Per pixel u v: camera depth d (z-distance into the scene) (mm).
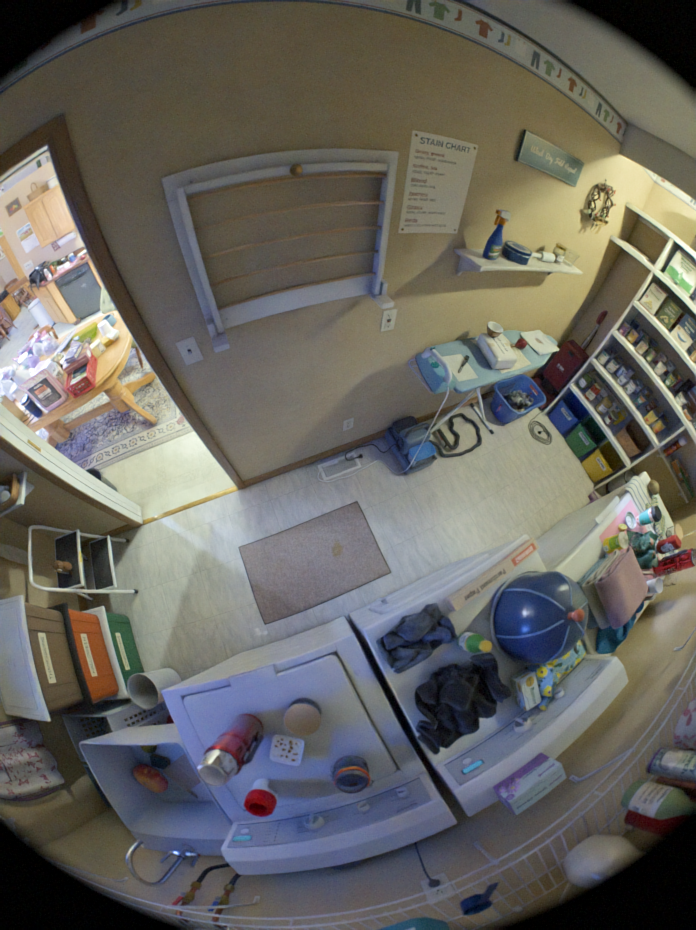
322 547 1754
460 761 497
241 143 427
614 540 869
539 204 815
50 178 1300
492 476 2029
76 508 1271
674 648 448
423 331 1348
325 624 1440
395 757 552
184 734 547
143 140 308
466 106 421
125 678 1054
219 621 1500
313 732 537
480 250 977
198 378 1036
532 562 859
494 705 558
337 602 1599
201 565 1663
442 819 316
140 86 175
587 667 583
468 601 761
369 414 1831
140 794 462
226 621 1504
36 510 1087
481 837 246
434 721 554
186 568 1644
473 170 650
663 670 414
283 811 427
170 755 687
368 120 454
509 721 580
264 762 523
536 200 794
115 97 166
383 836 295
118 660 1092
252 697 636
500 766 404
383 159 565
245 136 413
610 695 444
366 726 604
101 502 1348
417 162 602
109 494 1456
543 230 956
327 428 1765
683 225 602
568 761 379
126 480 1918
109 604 1454
